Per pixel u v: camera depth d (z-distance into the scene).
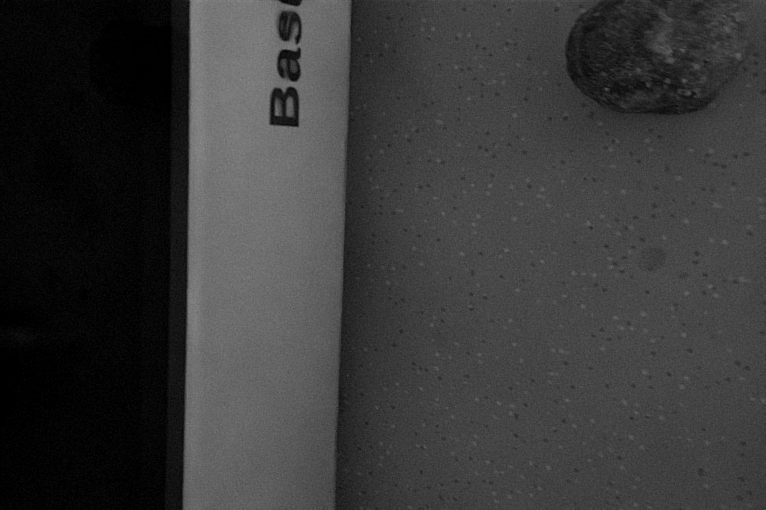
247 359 0.166
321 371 0.185
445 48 0.190
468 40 0.188
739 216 0.163
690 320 0.169
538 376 0.185
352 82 0.203
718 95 0.163
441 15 0.190
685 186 0.167
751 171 0.161
